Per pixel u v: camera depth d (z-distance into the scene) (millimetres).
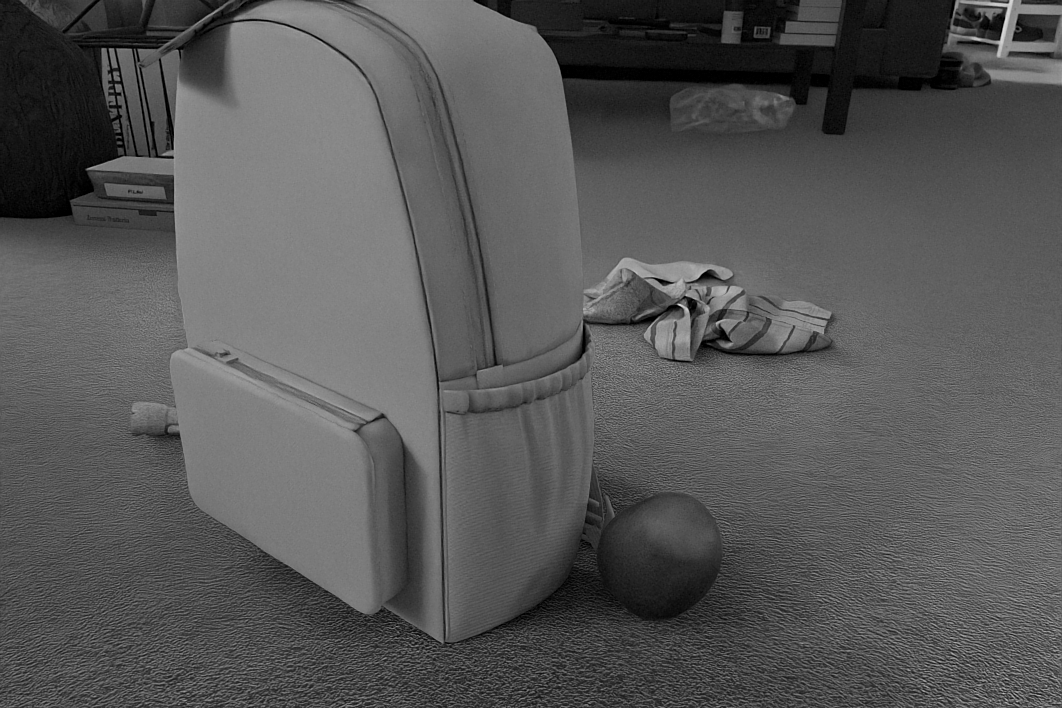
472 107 445
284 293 513
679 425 795
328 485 497
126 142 1678
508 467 486
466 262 452
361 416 489
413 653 526
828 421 808
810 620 559
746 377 892
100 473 701
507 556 513
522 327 479
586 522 624
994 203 1603
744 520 660
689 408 826
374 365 483
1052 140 2242
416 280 441
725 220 1456
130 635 535
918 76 3088
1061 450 769
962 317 1064
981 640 545
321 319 500
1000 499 694
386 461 482
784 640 542
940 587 592
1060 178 1819
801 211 1519
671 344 933
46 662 513
